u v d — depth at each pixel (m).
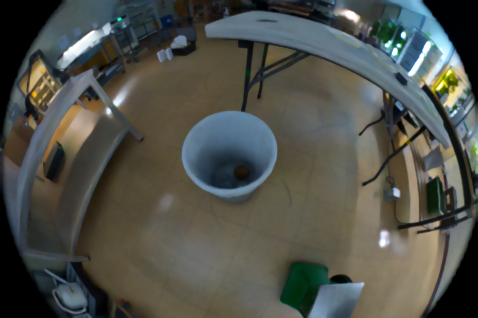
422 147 0.711
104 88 1.605
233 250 0.687
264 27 0.286
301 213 0.769
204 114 1.110
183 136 1.017
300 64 1.543
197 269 0.632
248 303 0.539
